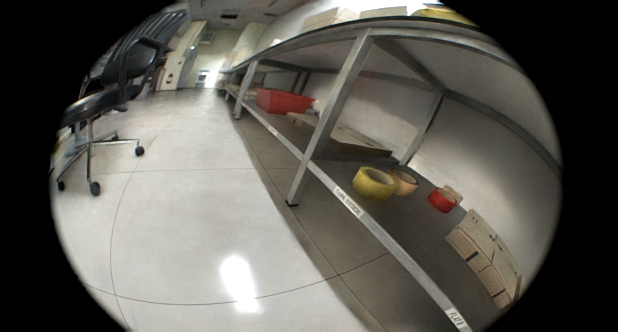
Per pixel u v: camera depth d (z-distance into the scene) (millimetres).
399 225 327
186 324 151
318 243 499
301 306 297
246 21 2771
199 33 2517
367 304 323
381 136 996
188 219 429
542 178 174
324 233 543
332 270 418
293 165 910
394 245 280
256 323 225
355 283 387
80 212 182
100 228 221
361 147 646
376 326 249
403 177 513
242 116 1620
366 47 289
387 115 934
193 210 465
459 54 158
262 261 393
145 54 298
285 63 1222
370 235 584
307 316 272
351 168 524
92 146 313
